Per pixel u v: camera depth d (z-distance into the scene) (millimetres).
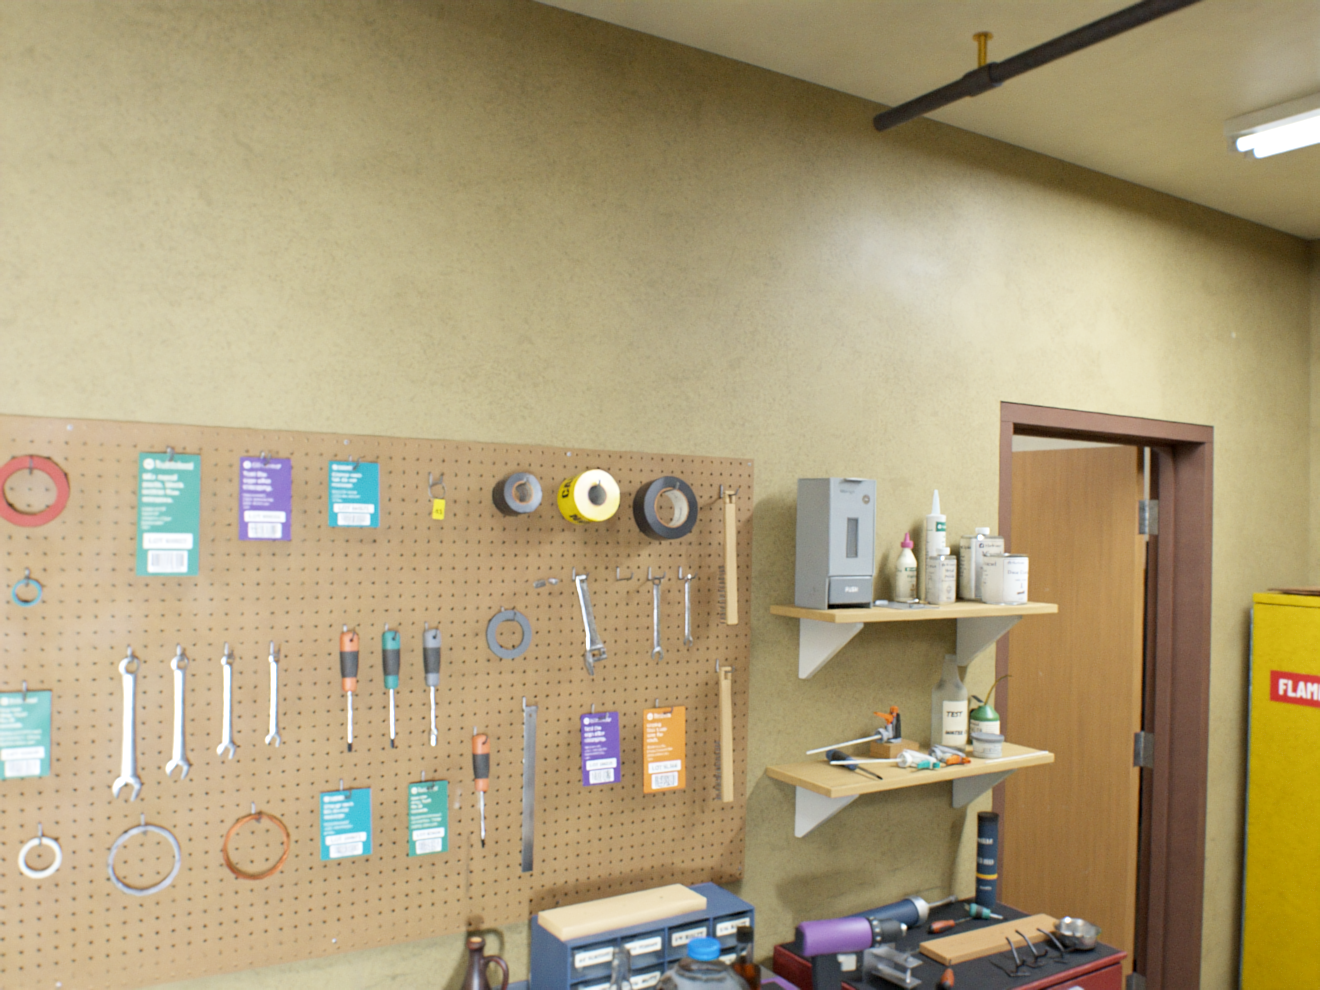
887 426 2639
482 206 2083
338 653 1905
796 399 2489
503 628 2073
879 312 2628
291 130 1891
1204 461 3362
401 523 1969
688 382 2332
